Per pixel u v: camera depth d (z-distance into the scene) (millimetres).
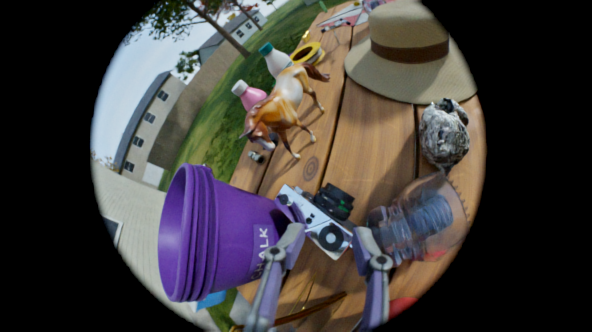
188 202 97
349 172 201
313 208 141
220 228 113
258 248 141
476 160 78
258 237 147
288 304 146
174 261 136
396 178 154
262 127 158
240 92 273
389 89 200
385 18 140
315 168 242
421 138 127
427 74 152
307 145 276
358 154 204
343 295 112
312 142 268
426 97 153
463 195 82
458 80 110
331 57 363
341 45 363
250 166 364
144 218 2099
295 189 176
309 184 235
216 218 110
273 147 168
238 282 115
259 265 137
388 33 155
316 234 126
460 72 106
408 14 107
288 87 198
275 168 303
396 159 163
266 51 276
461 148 76
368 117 217
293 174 266
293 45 2770
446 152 84
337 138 240
